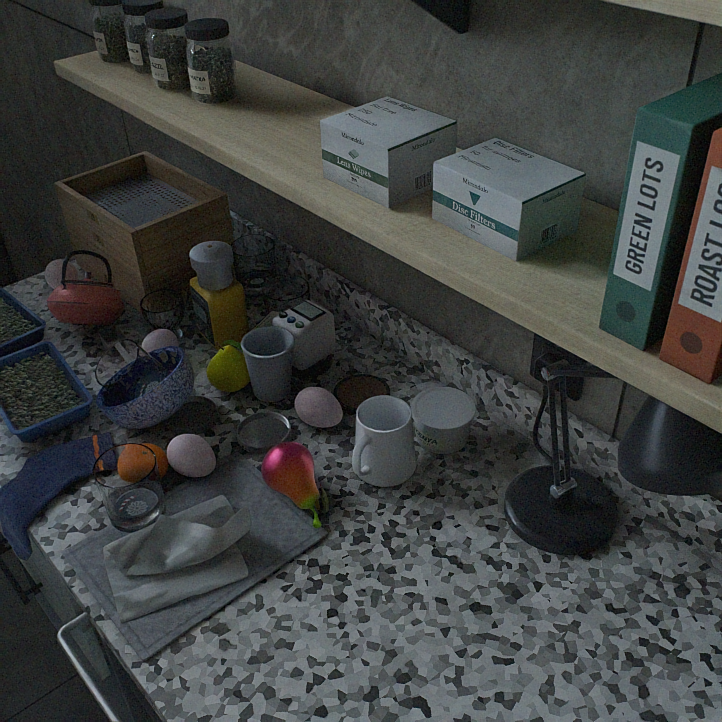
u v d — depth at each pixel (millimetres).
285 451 1114
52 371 1355
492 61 997
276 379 1275
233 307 1384
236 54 1416
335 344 1371
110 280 1505
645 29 830
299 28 1254
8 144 2641
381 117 991
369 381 1332
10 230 3085
